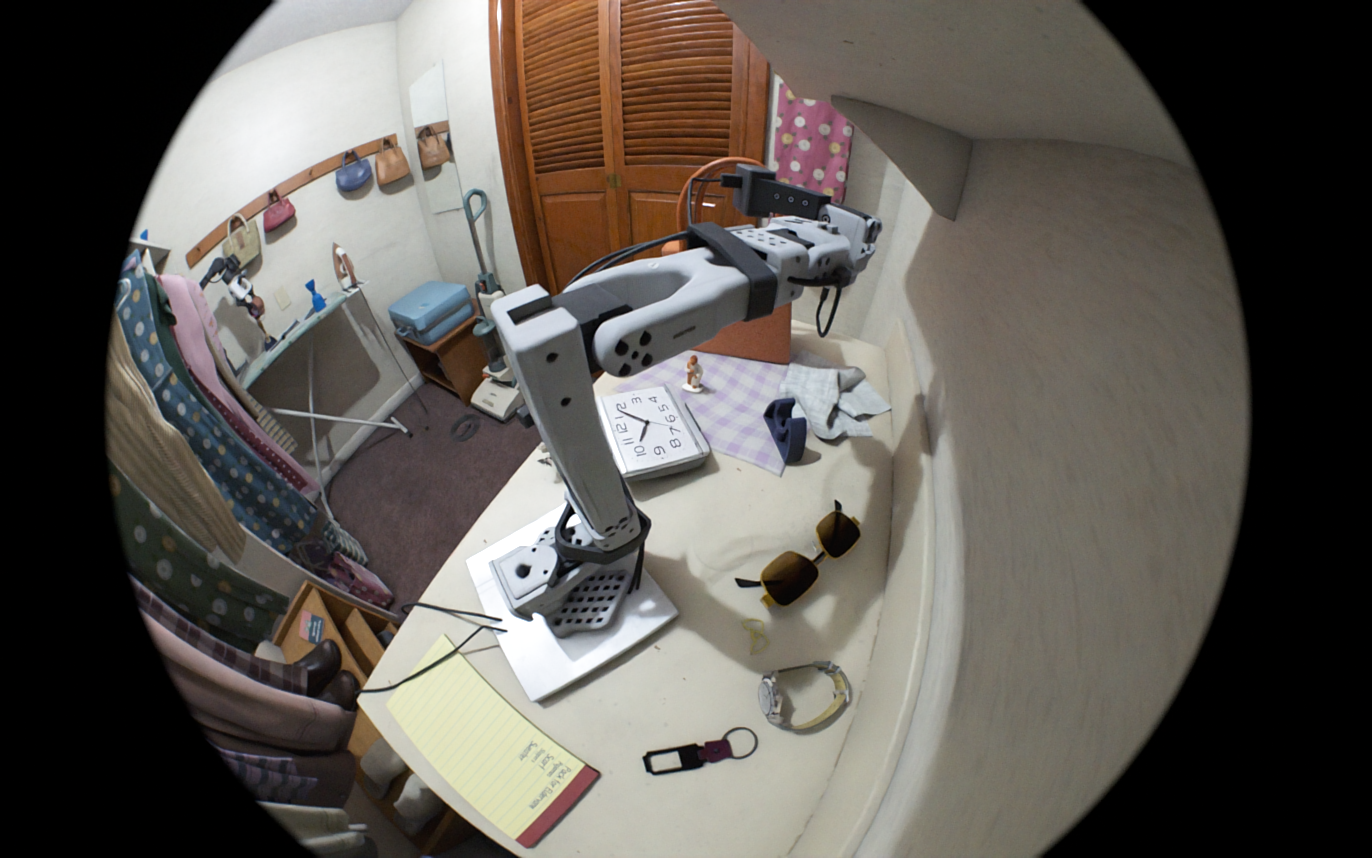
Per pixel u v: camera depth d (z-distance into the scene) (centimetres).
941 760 7.0
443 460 138.3
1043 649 6.0
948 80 9.4
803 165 60.8
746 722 18.8
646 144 83.6
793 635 24.3
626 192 98.0
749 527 32.4
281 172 40.7
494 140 90.1
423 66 62.4
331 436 120.3
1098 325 7.4
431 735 13.8
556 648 22.1
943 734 8.6
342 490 117.8
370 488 121.8
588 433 13.4
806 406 41.3
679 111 71.5
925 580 20.0
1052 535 9.1
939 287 35.3
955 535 19.9
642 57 60.2
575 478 13.7
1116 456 5.6
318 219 75.4
